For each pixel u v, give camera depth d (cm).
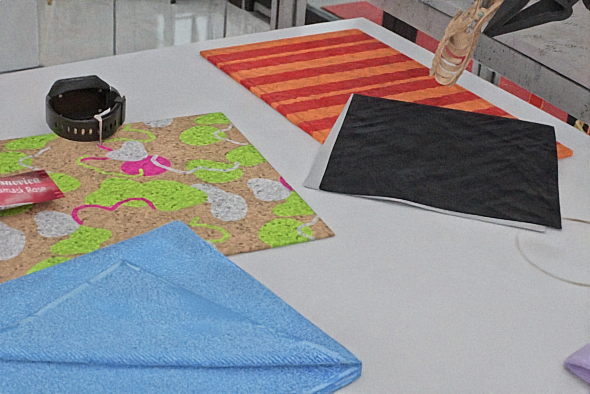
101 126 82.7
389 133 89.6
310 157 85.5
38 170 76.0
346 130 89.4
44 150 82.2
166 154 83.3
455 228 76.8
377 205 79.0
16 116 88.2
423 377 60.4
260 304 63.8
